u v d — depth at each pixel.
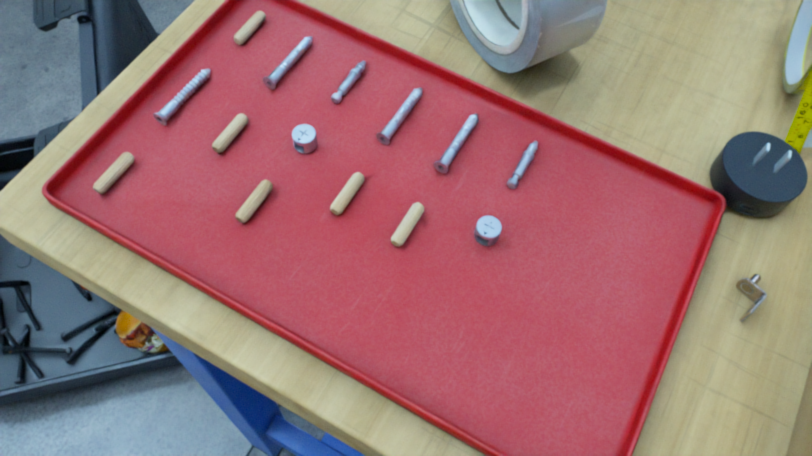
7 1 1.545
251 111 0.439
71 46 1.491
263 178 0.415
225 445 1.106
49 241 0.391
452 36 0.482
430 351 0.368
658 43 0.488
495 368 0.365
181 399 1.138
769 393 0.369
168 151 0.421
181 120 0.433
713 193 0.413
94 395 1.134
